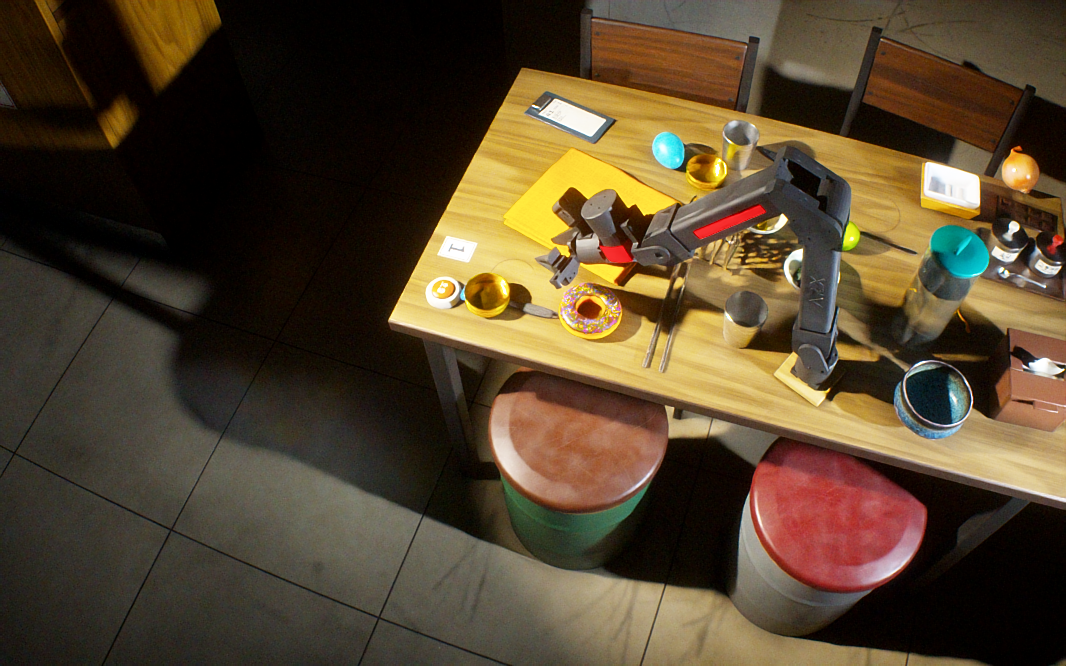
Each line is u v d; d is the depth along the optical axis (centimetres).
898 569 140.9
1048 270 138.0
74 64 183.5
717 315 139.6
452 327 140.7
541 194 154.2
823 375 126.9
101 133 202.2
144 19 202.5
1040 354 121.6
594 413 160.7
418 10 290.6
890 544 142.5
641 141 163.1
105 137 203.1
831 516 146.3
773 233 148.9
